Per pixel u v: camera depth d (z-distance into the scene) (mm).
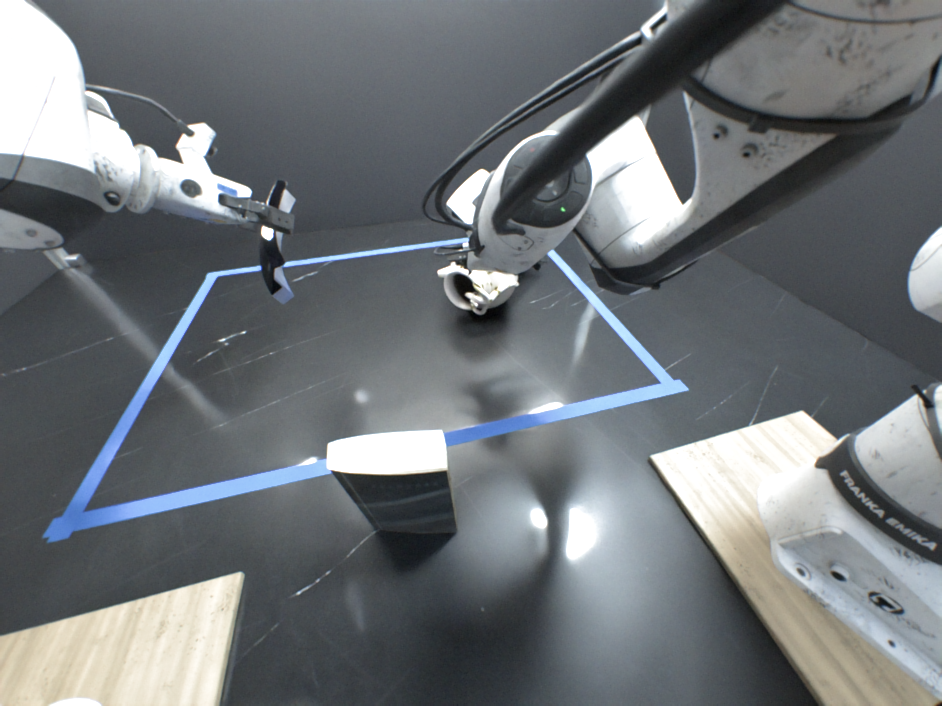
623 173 283
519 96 978
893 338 623
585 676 317
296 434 522
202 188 383
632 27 934
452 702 306
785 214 760
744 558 377
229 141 872
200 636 334
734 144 147
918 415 273
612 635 339
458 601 362
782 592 352
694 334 680
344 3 760
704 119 150
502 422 532
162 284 863
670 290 799
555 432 517
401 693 311
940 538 269
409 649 334
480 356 644
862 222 634
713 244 209
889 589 306
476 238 367
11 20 207
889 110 124
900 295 603
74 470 482
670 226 230
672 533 408
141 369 634
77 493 456
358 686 314
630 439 505
